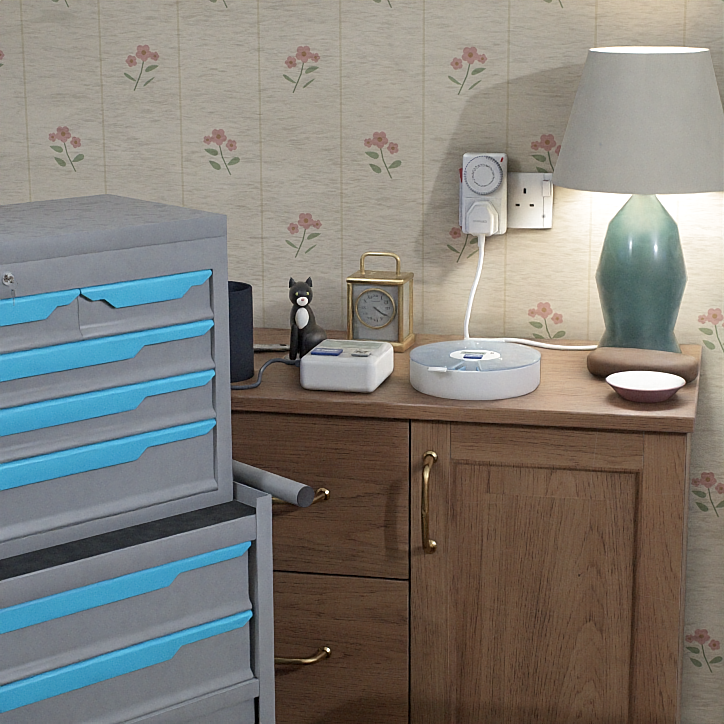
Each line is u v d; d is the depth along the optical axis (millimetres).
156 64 2798
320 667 2490
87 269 1975
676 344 2561
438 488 2393
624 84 2416
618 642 2395
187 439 2118
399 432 2386
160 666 2075
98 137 2845
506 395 2384
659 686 2391
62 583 1948
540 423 2330
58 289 1954
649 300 2507
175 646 2075
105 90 2825
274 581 2475
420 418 2363
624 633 2392
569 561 2379
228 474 2161
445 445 2377
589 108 2453
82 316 1989
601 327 2744
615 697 2413
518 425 2349
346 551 2442
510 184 2714
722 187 2439
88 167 2860
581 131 2461
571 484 2358
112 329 2012
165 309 2064
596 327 2745
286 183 2797
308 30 2734
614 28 2637
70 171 2868
